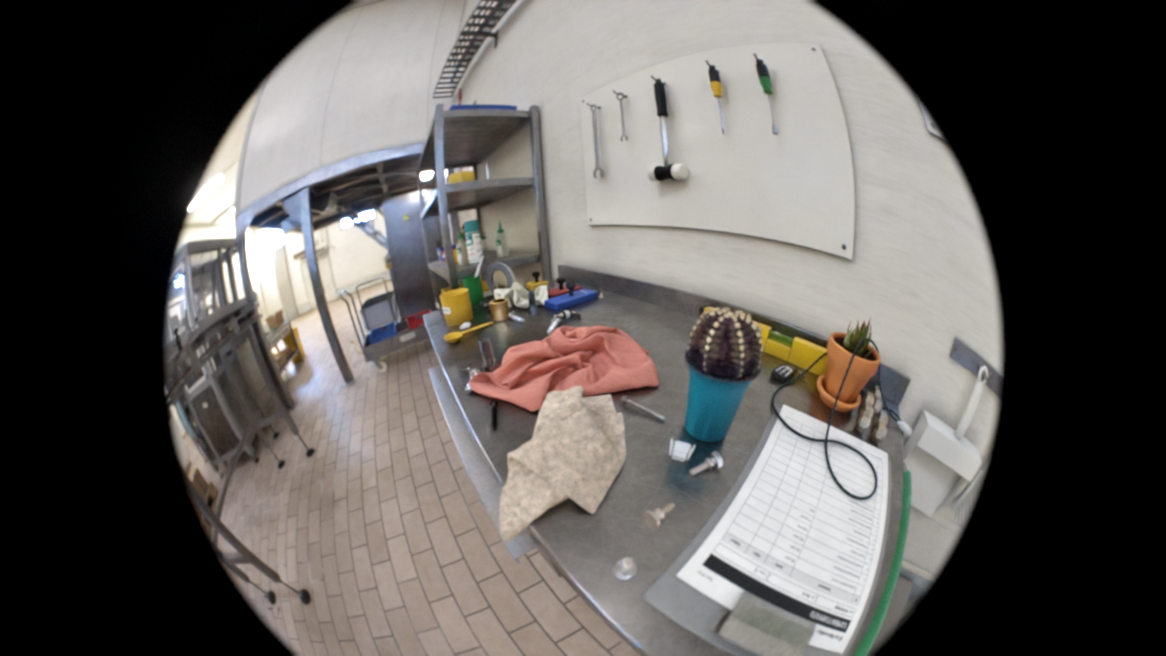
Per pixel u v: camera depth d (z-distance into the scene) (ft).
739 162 1.336
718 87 1.033
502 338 1.945
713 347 0.767
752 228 1.493
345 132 3.749
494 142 3.878
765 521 0.590
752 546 0.530
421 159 3.471
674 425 1.064
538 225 3.552
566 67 2.025
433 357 8.298
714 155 1.455
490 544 2.987
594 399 1.234
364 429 4.997
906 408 0.790
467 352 1.774
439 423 5.357
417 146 5.609
